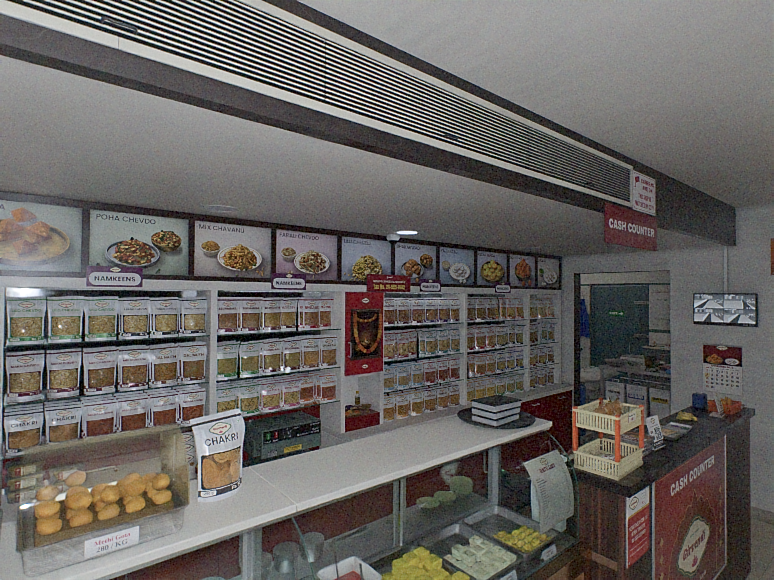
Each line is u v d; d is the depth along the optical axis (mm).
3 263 2021
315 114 1209
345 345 3172
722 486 2572
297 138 1306
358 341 3185
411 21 1263
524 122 1821
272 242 2833
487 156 1667
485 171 1671
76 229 2195
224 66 1049
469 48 1398
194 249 2533
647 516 1892
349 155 1461
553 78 1587
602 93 1701
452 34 1324
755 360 3711
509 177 1766
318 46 1222
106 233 2275
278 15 1133
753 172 2756
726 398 2949
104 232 2269
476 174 1634
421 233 3291
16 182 1855
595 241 3687
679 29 1291
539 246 4089
